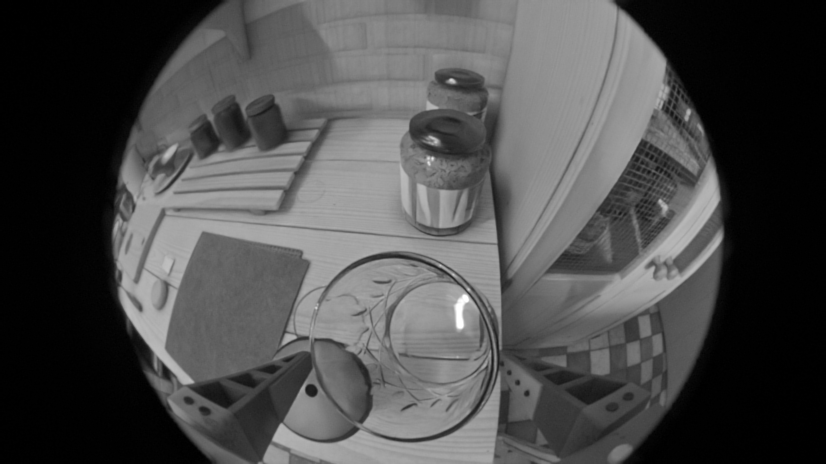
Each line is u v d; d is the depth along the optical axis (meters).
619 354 0.913
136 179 0.429
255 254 0.314
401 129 0.489
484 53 0.372
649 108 0.107
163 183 0.431
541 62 0.231
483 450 0.189
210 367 0.212
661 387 0.688
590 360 0.927
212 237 0.329
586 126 0.165
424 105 0.488
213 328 0.245
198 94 0.401
